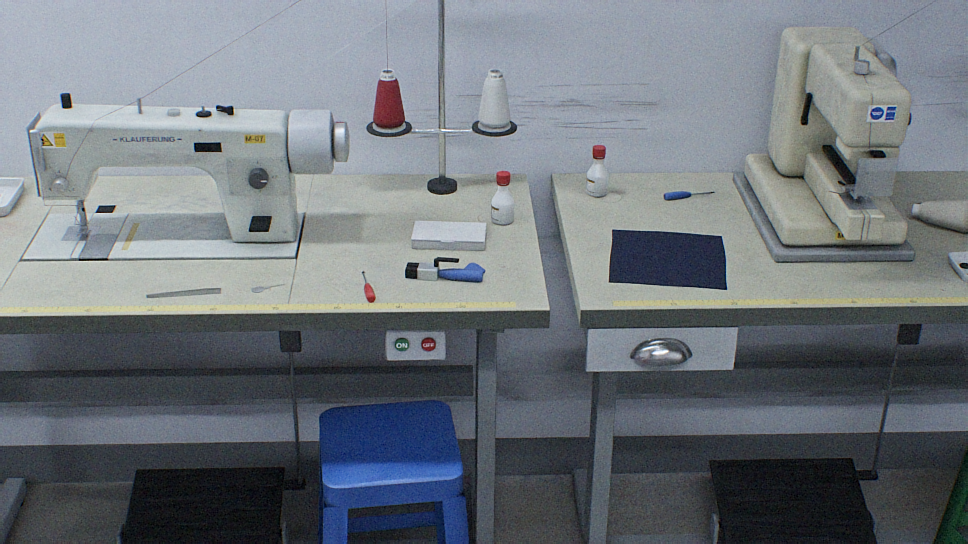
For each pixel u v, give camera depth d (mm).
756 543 2565
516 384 2792
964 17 2438
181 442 2827
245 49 2407
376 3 2376
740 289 2135
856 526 2599
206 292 2096
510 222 2341
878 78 2076
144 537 2538
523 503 2813
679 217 2378
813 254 2213
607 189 2458
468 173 2548
